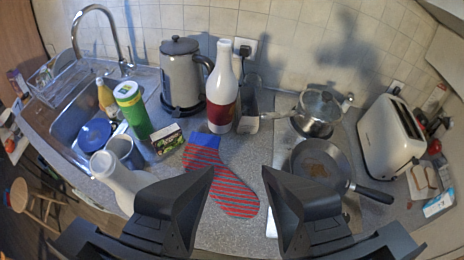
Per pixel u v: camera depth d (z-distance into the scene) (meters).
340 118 0.459
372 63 0.511
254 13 0.510
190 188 0.079
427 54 0.380
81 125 0.577
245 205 0.345
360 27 0.444
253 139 0.501
